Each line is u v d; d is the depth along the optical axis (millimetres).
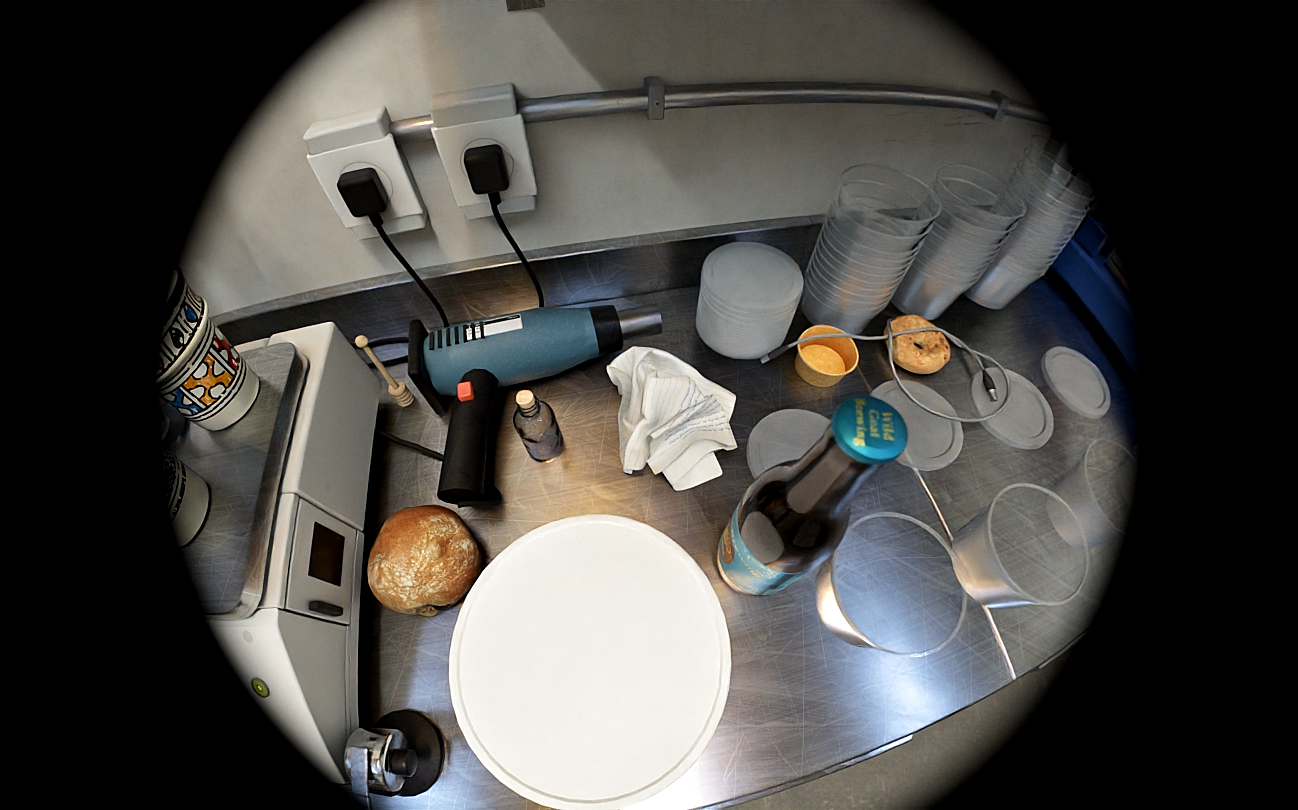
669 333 556
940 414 481
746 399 501
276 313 477
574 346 470
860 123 470
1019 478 446
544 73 367
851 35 383
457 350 440
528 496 434
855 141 489
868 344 550
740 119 443
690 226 548
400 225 423
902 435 185
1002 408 487
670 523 420
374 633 359
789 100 415
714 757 315
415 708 328
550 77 371
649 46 366
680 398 455
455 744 315
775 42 381
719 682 322
